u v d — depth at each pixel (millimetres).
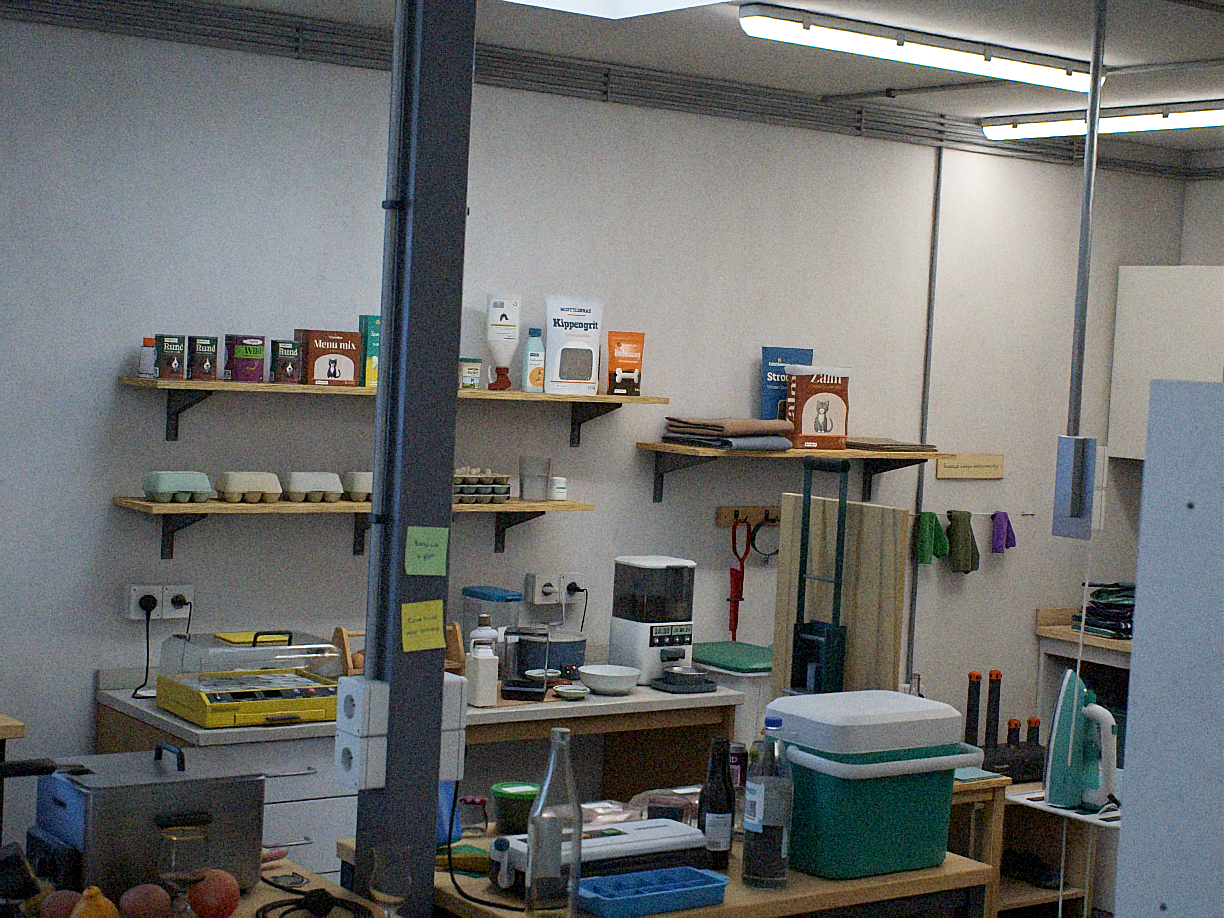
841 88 6203
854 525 4068
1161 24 4756
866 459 6639
